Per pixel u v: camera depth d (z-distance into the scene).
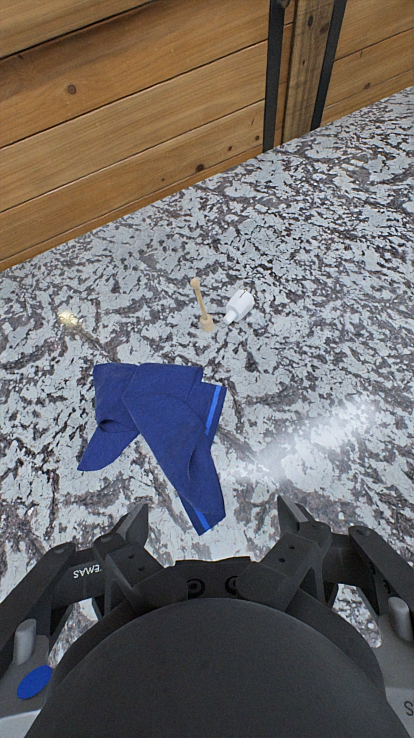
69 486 0.317
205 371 0.360
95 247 0.524
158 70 0.651
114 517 0.294
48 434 0.353
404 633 0.066
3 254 0.832
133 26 0.576
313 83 0.895
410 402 0.302
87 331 0.426
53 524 0.300
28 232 0.814
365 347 0.341
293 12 0.737
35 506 0.313
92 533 0.290
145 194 0.883
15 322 0.461
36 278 0.508
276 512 0.273
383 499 0.264
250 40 0.685
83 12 0.532
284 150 0.580
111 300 0.450
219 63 0.694
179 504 0.290
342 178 0.505
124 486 0.308
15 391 0.393
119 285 0.464
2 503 0.320
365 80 0.987
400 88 1.081
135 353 0.392
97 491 0.310
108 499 0.304
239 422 0.321
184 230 0.506
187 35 0.625
